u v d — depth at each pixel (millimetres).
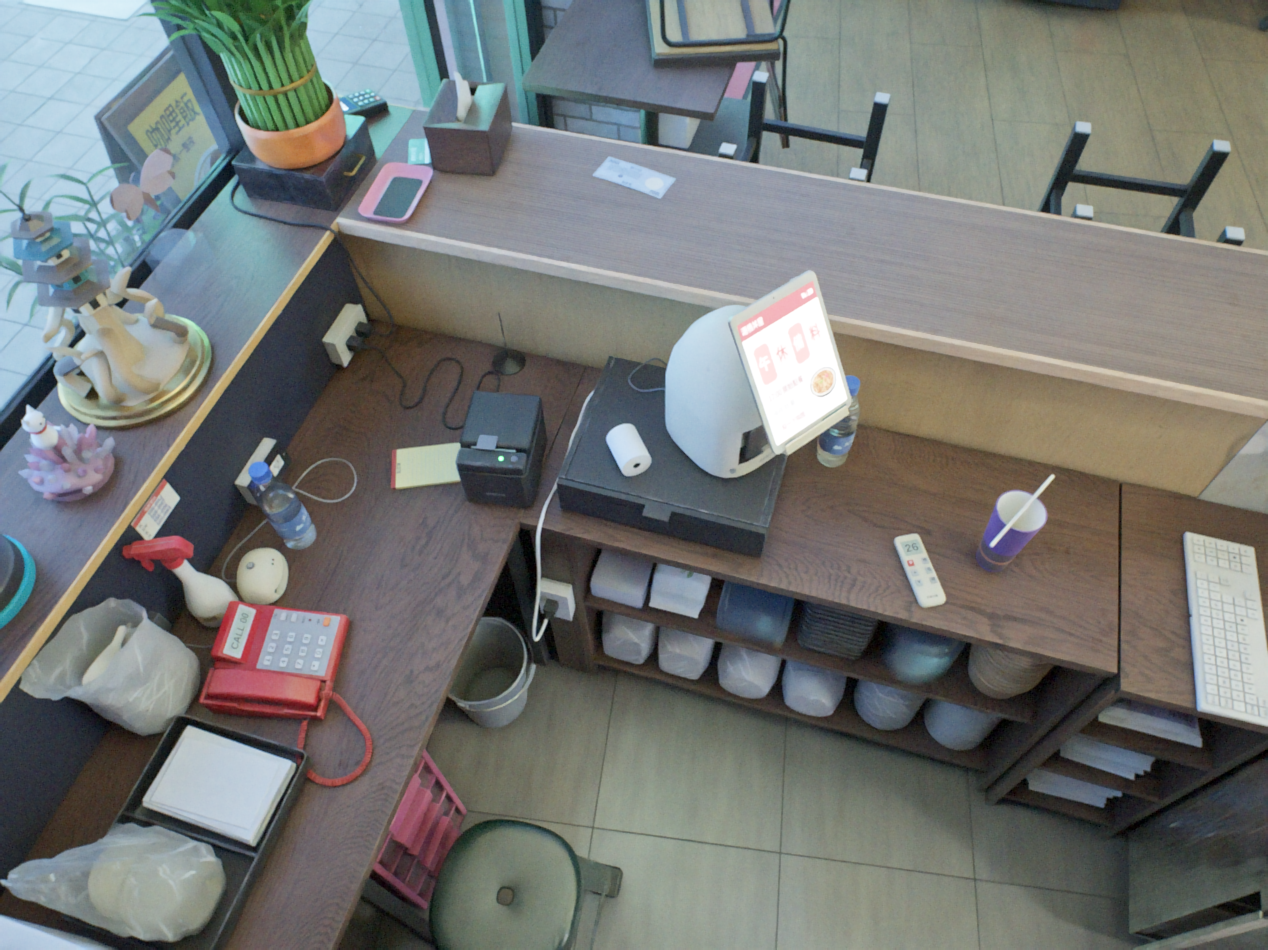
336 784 1499
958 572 1708
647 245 1761
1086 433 1744
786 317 1426
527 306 1922
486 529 1780
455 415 1942
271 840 1439
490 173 1878
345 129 1815
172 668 1513
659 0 2594
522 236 1782
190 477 1624
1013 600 1673
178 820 1477
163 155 1575
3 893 1422
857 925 2096
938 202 1816
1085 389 1655
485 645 2365
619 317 1865
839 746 2330
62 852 1455
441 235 1788
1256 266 1698
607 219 1806
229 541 1776
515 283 1874
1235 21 4175
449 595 1701
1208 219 3424
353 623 1672
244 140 1919
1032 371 1604
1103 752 1914
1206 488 1769
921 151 3684
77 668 1464
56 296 1409
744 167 1889
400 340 2067
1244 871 1609
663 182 1866
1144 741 1773
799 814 2238
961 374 1715
